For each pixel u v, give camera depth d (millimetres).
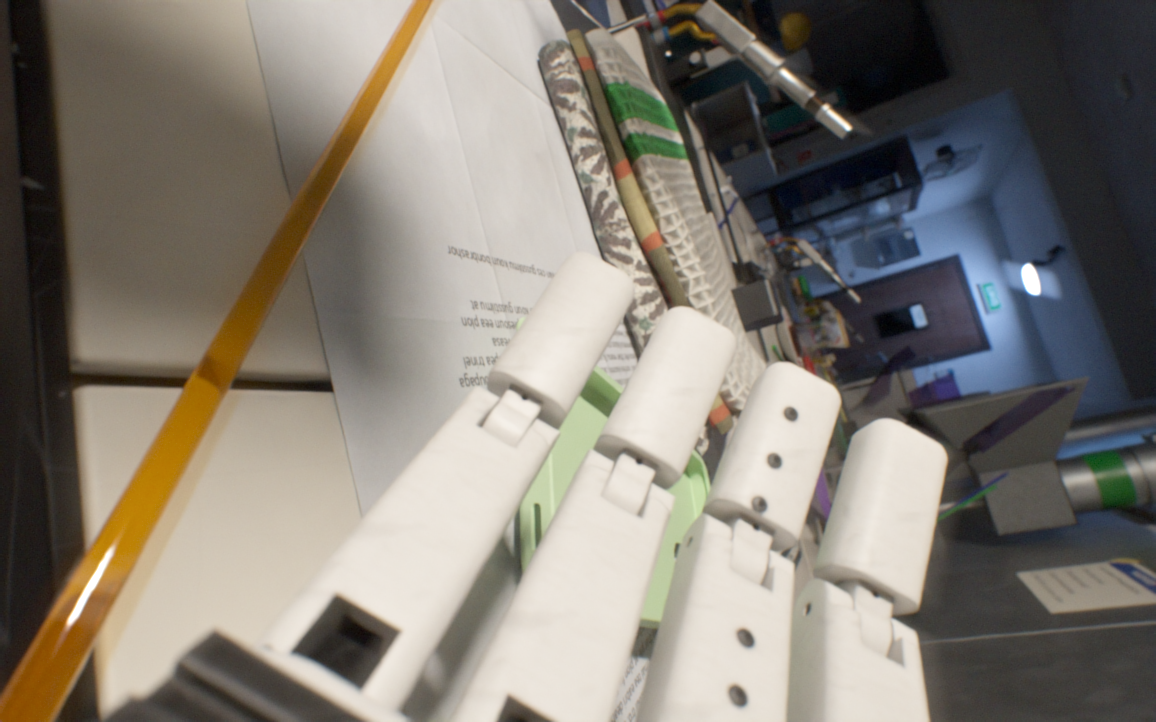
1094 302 4062
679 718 68
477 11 237
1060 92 4204
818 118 533
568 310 103
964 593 969
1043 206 5269
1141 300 3956
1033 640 745
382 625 64
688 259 299
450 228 176
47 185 85
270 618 97
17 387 80
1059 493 1127
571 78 277
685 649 75
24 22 88
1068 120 4176
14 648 76
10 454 79
